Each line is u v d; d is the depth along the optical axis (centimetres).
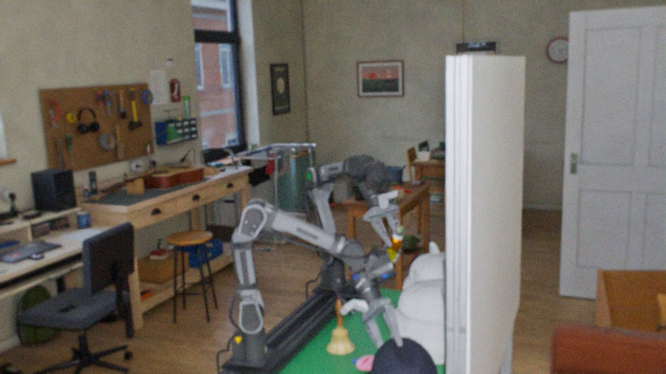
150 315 443.2
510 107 162.0
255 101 682.4
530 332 393.3
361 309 157.0
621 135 414.7
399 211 432.0
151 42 514.3
